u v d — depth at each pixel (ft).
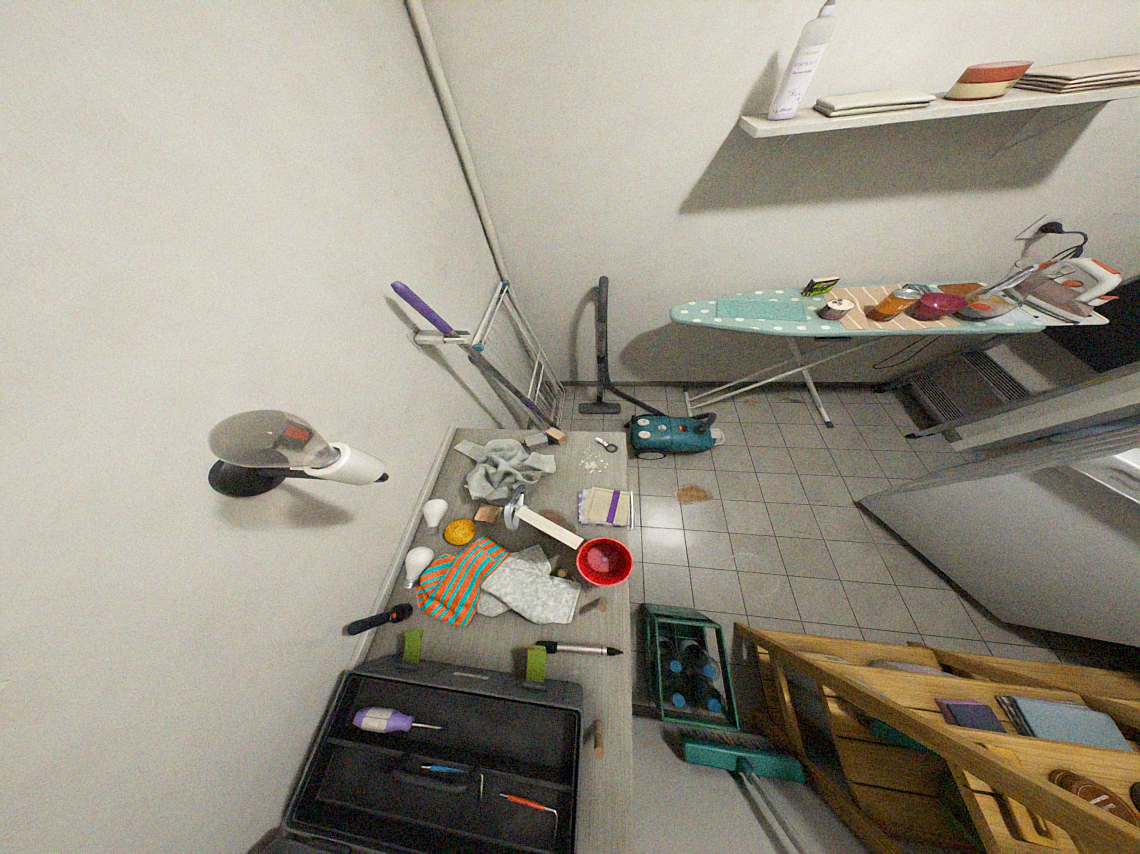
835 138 2.576
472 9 2.095
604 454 2.643
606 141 2.717
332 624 1.714
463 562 2.106
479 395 3.641
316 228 1.524
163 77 0.986
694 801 2.257
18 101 0.748
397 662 1.783
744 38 2.120
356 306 1.788
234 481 1.174
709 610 4.029
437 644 1.916
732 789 2.406
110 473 0.912
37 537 0.797
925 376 5.167
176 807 1.091
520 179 3.056
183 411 1.066
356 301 1.787
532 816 1.329
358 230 1.780
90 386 0.870
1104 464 2.271
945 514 3.511
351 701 1.622
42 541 0.805
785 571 4.213
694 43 2.158
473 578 2.065
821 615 3.875
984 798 1.491
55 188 0.802
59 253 0.812
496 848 1.272
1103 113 2.319
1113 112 2.310
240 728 1.282
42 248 0.787
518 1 2.049
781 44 2.131
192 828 1.138
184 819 1.114
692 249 3.610
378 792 1.420
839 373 5.680
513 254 3.864
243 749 1.296
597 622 1.899
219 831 1.223
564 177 3.009
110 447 0.910
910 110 2.057
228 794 1.248
